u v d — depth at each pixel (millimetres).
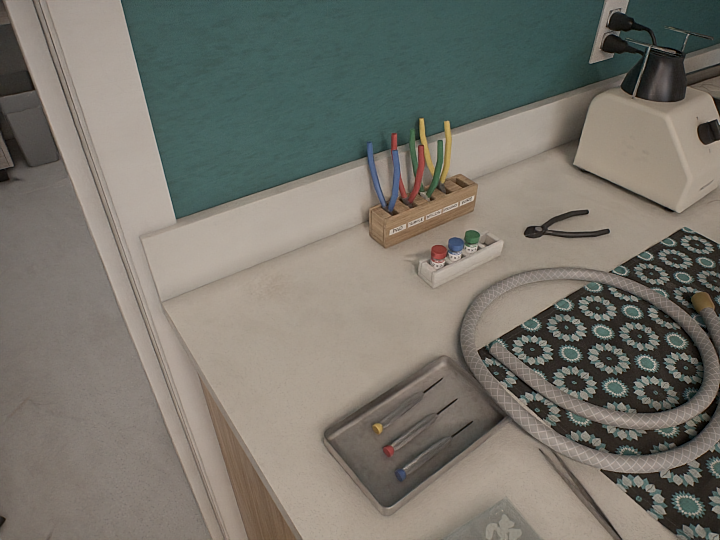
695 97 844
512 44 843
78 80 510
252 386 586
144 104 556
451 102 833
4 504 1415
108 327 1932
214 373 599
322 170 757
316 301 692
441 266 707
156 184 610
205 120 617
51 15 471
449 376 592
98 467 1503
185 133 611
